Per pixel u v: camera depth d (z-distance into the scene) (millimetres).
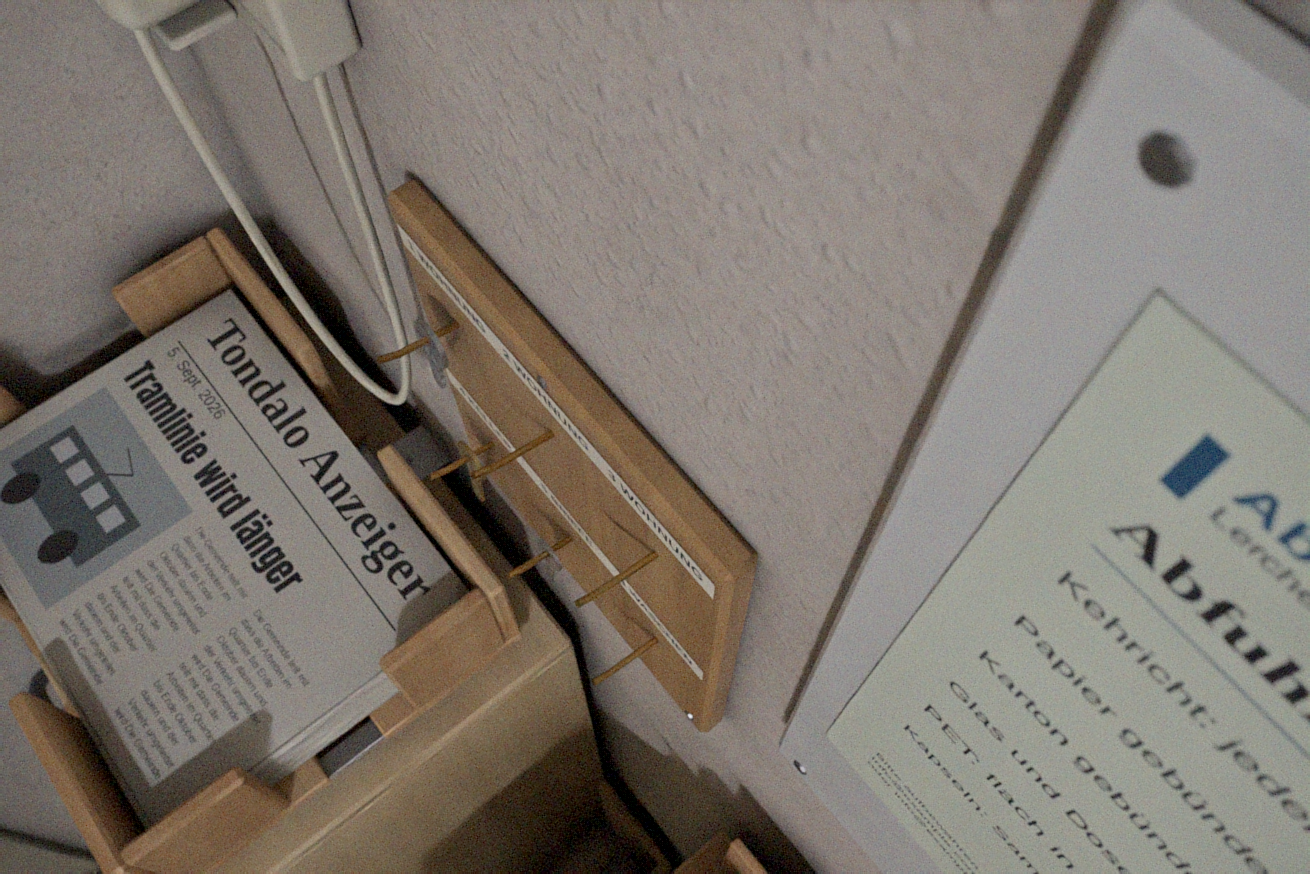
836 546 334
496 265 451
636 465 411
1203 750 208
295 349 796
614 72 269
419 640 703
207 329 847
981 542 230
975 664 269
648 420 411
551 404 443
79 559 768
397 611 752
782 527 362
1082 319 166
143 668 735
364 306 793
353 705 751
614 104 279
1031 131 169
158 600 755
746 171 246
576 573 634
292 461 800
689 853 1216
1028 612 232
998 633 249
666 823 1225
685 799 971
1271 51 124
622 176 301
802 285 256
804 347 273
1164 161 135
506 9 298
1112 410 171
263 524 779
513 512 799
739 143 241
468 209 438
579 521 539
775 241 254
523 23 294
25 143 721
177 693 728
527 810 1174
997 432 203
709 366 331
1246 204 131
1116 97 137
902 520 257
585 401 422
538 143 336
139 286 819
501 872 1339
